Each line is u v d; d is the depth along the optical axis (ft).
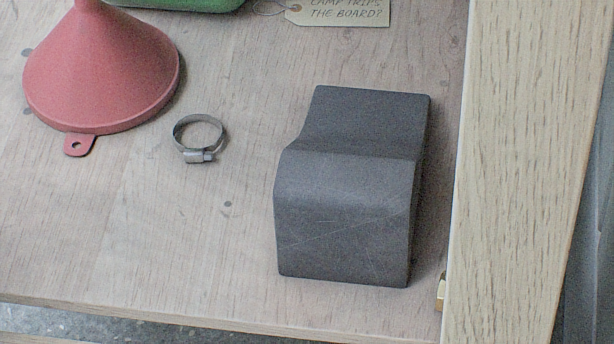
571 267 4.090
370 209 3.062
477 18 2.056
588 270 3.549
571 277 4.053
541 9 2.021
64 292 3.300
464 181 2.355
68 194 3.514
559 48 2.077
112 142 3.635
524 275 2.539
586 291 3.543
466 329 2.706
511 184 2.342
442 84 3.750
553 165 2.288
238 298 3.276
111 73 3.600
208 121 3.672
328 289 3.288
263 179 3.532
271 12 3.969
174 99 3.738
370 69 3.797
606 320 3.014
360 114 3.567
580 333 3.583
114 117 3.622
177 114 3.699
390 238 3.127
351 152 3.182
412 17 3.939
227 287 3.299
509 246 2.477
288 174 3.109
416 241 3.381
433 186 3.501
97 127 3.619
